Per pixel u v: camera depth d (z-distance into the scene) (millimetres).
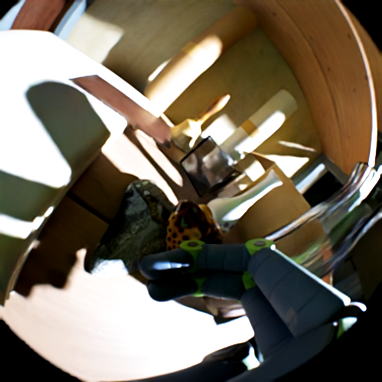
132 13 229
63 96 100
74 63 152
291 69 287
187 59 239
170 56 318
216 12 228
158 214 120
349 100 135
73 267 59
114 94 169
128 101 187
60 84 104
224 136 446
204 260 62
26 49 68
